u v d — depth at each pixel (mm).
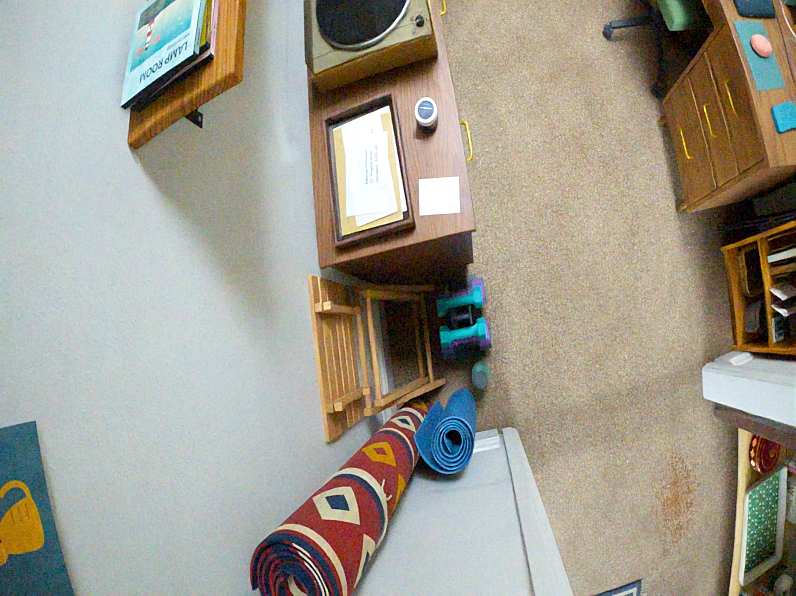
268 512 618
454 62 1684
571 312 1511
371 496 695
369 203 940
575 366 1493
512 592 549
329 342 1018
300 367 854
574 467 1460
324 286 1036
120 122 377
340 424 1007
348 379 1130
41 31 234
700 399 1345
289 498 702
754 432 983
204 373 519
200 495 455
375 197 938
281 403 742
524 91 1609
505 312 1569
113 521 294
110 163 360
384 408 1218
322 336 977
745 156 840
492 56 1649
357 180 951
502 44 1643
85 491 266
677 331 1397
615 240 1488
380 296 1239
